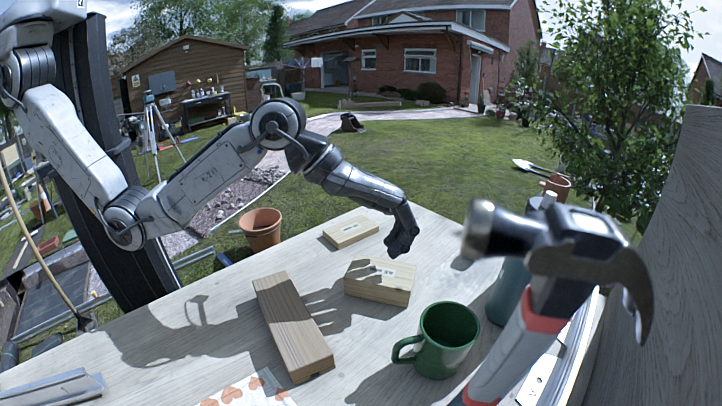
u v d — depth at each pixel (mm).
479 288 495
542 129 6563
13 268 1330
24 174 4752
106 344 328
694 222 151
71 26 271
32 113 213
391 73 10770
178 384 304
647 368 143
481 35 8329
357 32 9849
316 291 499
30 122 219
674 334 124
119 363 304
